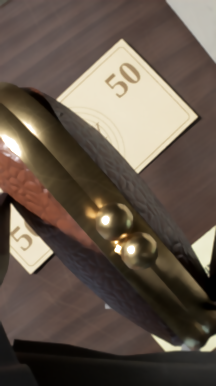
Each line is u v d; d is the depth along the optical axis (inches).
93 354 2.80
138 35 12.38
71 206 4.61
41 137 4.57
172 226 5.32
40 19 12.44
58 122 4.60
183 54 12.36
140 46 12.38
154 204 5.26
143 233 4.43
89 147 4.89
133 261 4.32
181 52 12.36
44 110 4.64
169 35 12.36
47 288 12.48
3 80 12.48
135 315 5.20
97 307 12.45
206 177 12.36
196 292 4.83
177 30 12.35
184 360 2.81
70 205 4.61
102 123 12.37
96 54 12.41
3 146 4.79
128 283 4.90
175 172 12.38
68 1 12.42
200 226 12.37
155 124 12.32
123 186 4.94
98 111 12.37
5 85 5.20
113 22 12.40
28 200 4.95
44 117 4.61
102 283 5.12
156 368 2.66
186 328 4.85
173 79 12.37
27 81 12.46
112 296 5.19
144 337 12.43
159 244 4.76
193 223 12.38
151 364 2.70
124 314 5.43
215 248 5.49
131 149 12.36
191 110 12.26
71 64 12.43
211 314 4.95
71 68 12.43
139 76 12.30
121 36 12.39
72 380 2.50
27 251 12.40
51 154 4.57
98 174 4.64
